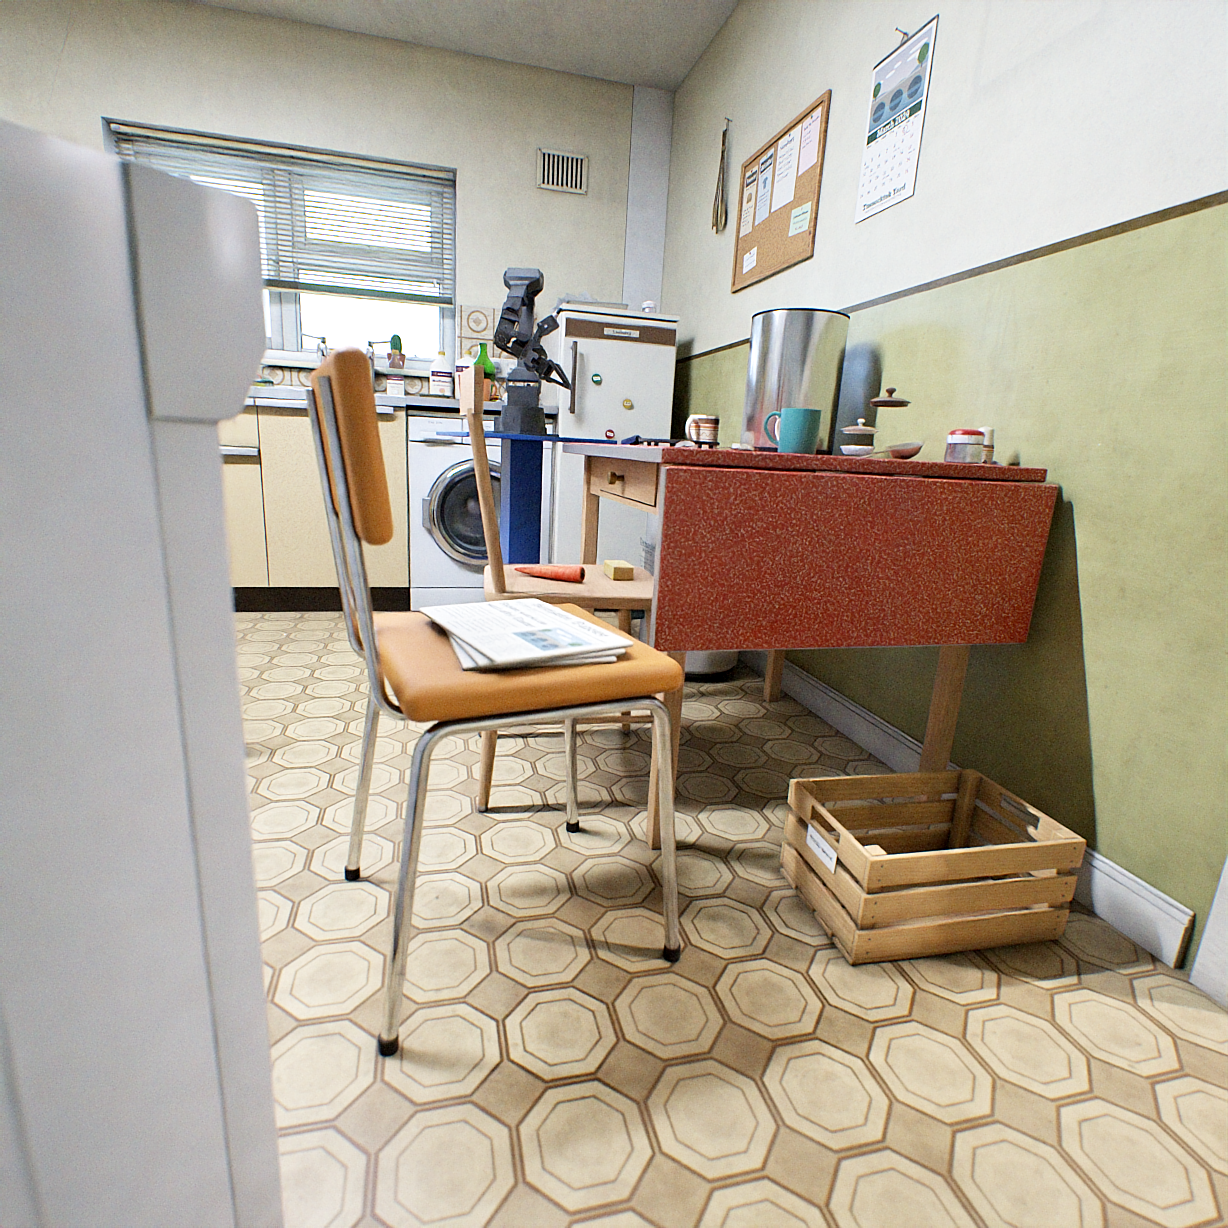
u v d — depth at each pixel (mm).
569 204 3220
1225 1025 957
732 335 2623
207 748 438
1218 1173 751
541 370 1694
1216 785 1016
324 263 3156
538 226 3211
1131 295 1132
